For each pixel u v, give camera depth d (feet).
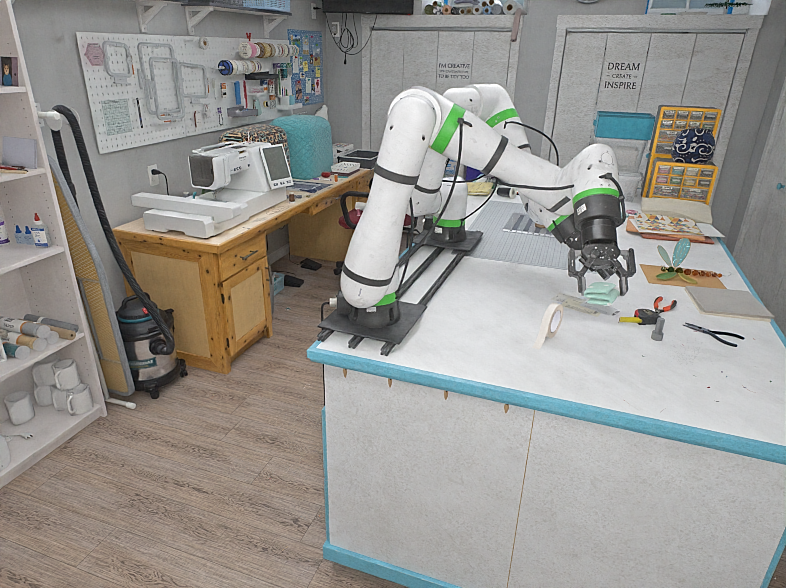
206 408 8.793
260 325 10.406
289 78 14.028
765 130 12.505
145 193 9.358
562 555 4.851
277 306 12.280
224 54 11.444
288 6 12.010
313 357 4.844
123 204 9.594
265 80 12.715
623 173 9.885
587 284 6.322
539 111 14.477
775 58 12.373
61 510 6.832
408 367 4.602
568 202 4.375
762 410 4.145
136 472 7.456
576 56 13.736
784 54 12.077
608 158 4.027
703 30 12.663
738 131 13.134
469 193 10.008
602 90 13.823
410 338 5.063
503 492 4.811
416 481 5.114
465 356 4.785
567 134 14.491
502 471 4.728
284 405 8.905
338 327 5.031
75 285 7.651
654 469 4.223
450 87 15.059
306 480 7.378
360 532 5.646
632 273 3.854
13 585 5.885
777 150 11.635
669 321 5.489
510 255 7.138
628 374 4.570
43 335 7.558
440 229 7.288
